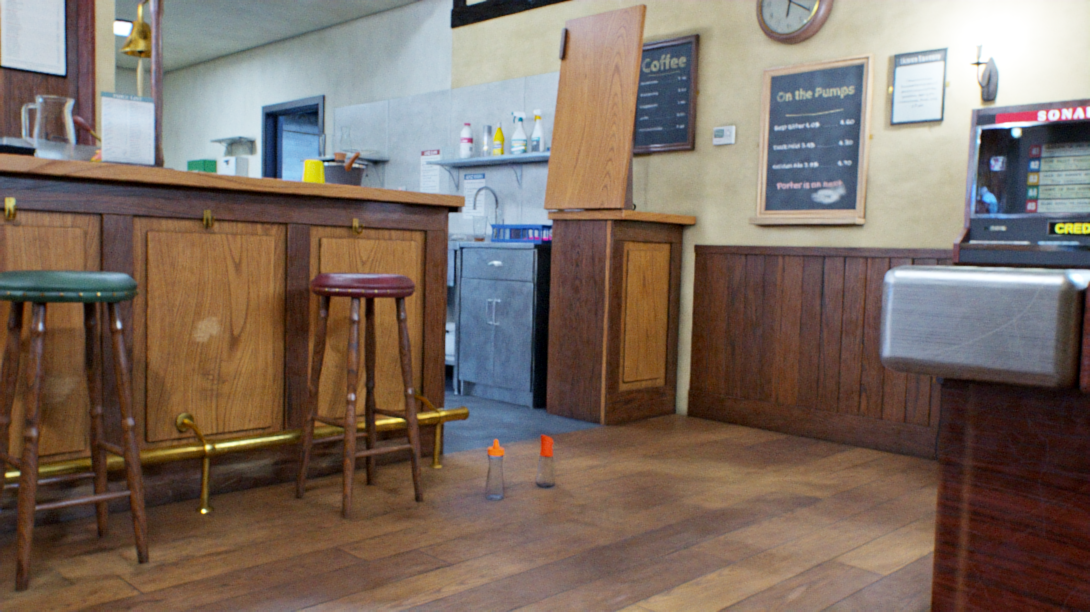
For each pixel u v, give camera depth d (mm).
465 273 5216
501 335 5012
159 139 2956
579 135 4555
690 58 4768
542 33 5538
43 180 2609
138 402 2859
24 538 2171
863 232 4130
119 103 2767
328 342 3321
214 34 7600
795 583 2373
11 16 4248
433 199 3517
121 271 2778
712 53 4678
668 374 4824
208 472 2847
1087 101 3032
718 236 4678
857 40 4130
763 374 4512
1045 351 518
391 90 6641
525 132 5657
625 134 4342
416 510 2926
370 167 6845
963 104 3812
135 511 2357
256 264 3098
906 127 3982
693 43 4739
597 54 4523
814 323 4311
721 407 4678
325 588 2237
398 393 3564
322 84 7293
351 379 2836
